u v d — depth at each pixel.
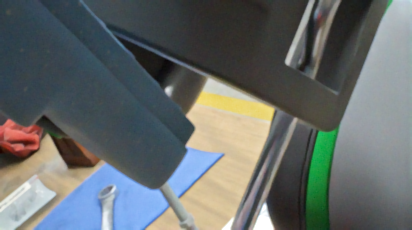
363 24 0.115
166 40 0.101
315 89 0.110
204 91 3.557
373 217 0.139
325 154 0.146
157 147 0.102
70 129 0.092
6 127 1.362
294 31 0.106
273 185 0.157
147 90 0.095
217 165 0.887
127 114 0.093
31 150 1.251
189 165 0.919
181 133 0.107
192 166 0.912
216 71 0.103
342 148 0.144
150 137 0.099
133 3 0.100
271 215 0.162
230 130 0.943
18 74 0.075
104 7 0.100
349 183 0.142
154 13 0.101
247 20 0.103
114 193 0.951
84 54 0.081
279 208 0.158
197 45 0.102
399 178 0.135
